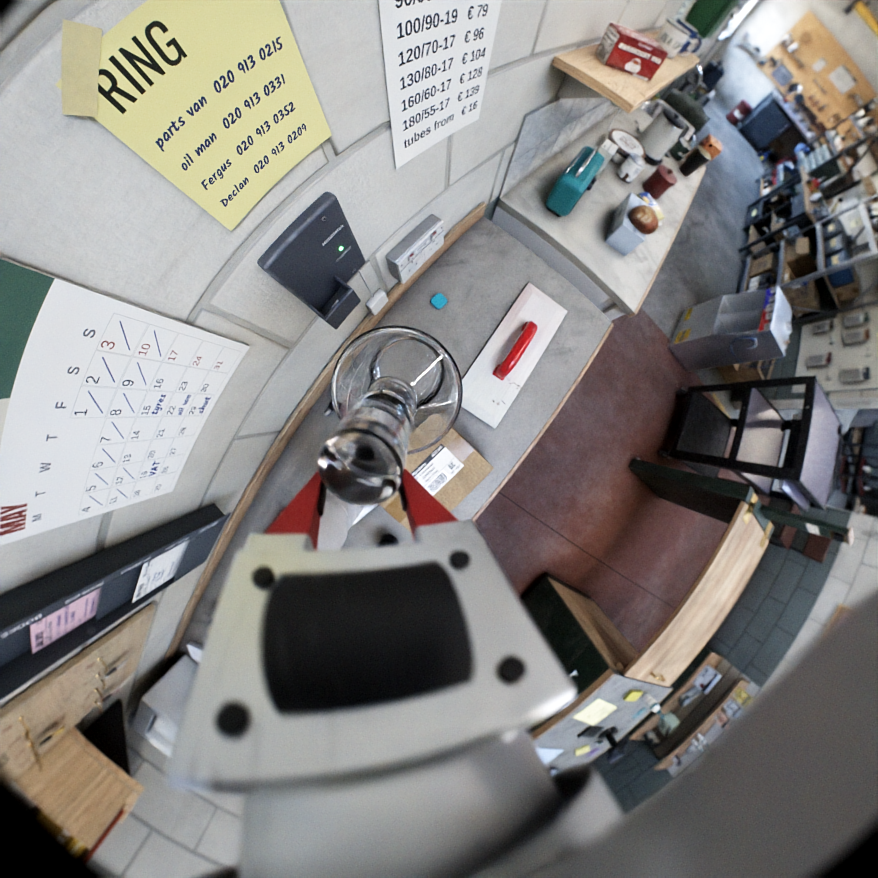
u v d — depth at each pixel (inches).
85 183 2.08
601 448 65.66
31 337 2.28
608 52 10.43
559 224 28.79
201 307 8.15
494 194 26.58
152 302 5.81
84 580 4.94
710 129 84.31
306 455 24.97
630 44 9.19
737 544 30.07
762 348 41.87
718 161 81.78
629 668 27.53
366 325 24.15
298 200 8.86
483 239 27.66
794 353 52.79
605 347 66.79
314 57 4.26
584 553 64.37
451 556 2.62
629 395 67.12
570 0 6.69
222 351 10.43
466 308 27.16
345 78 5.63
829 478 28.53
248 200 6.74
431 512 4.08
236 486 20.07
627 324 67.94
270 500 24.27
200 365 9.48
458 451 22.25
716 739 31.69
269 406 18.49
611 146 25.42
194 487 13.71
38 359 2.63
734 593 30.07
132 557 8.09
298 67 4.18
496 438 27.00
